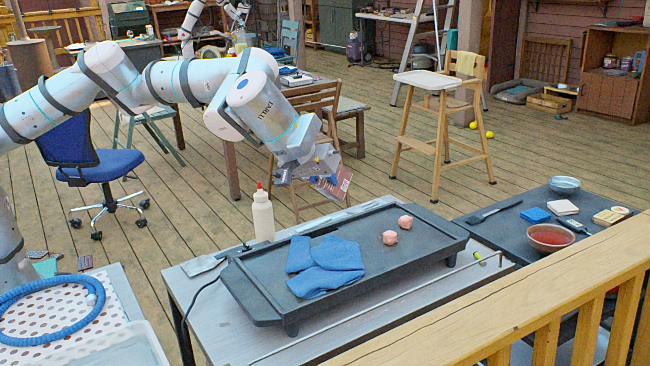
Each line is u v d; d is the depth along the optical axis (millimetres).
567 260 1249
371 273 1167
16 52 5871
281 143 1101
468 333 1040
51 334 1093
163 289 2805
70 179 3175
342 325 1114
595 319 1313
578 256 1261
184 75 1224
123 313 1171
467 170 3984
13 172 4537
